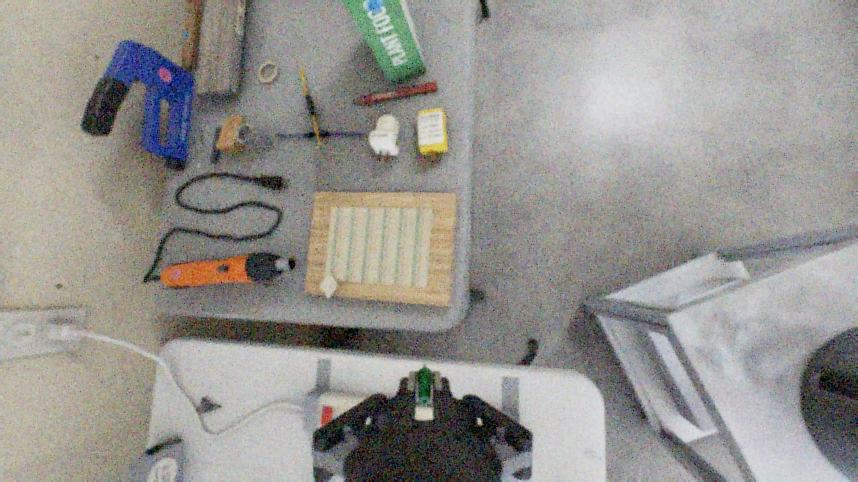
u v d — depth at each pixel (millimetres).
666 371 865
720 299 503
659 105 1158
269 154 602
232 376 565
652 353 908
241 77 638
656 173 1134
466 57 539
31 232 508
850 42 1054
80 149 565
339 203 539
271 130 608
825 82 1056
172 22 717
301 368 539
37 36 513
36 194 513
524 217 1215
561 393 450
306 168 581
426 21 563
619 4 1230
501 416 209
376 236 516
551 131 1230
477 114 1302
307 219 569
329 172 570
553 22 1278
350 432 193
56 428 539
